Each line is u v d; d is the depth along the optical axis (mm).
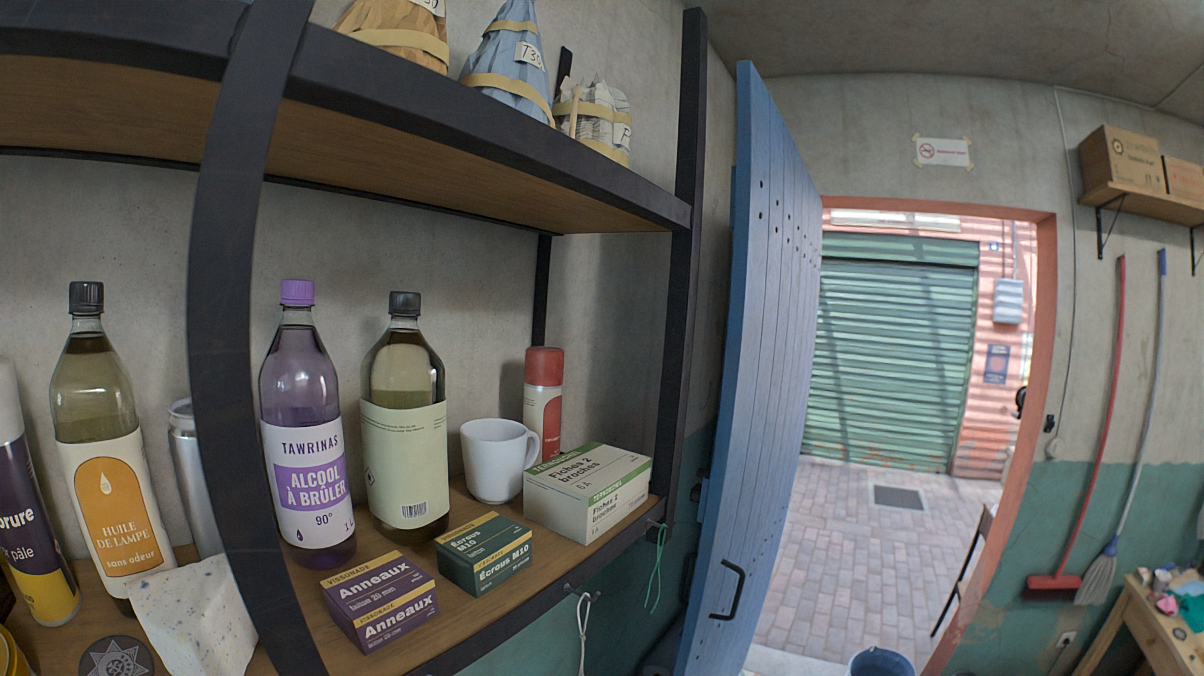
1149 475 550
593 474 442
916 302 3726
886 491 3235
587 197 381
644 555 1098
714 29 1137
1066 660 577
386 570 244
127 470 121
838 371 4189
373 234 400
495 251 563
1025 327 2965
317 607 212
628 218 476
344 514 284
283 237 310
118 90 73
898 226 3734
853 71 1211
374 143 227
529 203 421
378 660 185
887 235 3842
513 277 598
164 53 69
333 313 367
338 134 204
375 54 154
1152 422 577
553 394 544
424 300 469
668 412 514
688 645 583
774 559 1322
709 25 1118
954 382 3471
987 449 3134
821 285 4306
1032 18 571
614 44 754
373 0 213
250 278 120
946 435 3487
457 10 434
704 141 515
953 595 1317
